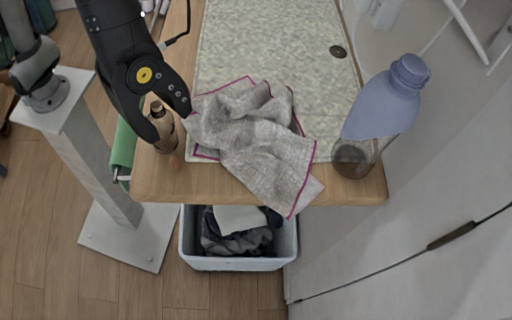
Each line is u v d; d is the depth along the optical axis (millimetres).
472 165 294
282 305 1260
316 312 857
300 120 531
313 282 899
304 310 989
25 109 593
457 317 290
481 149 278
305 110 541
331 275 749
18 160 1405
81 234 1281
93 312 1151
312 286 906
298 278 1085
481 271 266
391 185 487
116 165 495
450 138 335
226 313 1225
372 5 441
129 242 1296
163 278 1260
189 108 408
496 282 239
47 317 1098
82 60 1735
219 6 649
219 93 487
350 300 626
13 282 1133
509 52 221
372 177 502
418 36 390
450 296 312
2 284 1114
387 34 484
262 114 523
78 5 261
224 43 595
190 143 493
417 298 384
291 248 1076
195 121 504
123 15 281
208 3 651
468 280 285
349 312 623
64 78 622
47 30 1807
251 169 476
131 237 1307
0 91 1266
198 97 506
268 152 465
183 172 475
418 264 396
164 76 348
